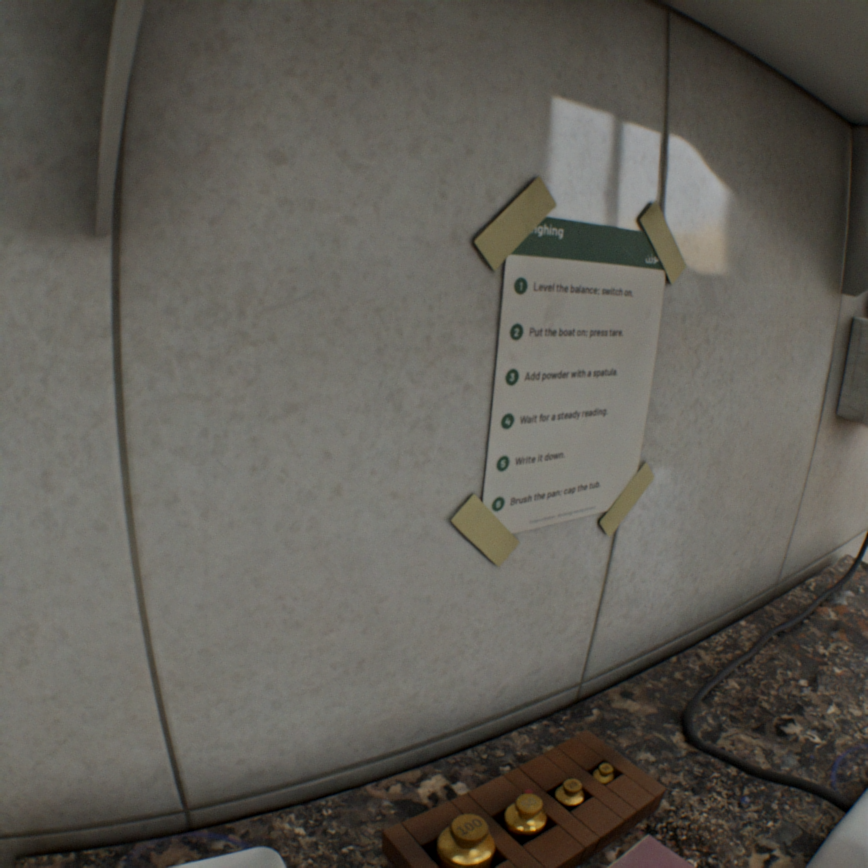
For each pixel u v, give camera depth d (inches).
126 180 7.10
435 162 9.14
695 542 15.84
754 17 9.70
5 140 6.12
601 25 9.81
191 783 10.17
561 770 11.34
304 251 8.59
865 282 15.85
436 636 12.00
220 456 8.85
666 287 12.44
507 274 10.31
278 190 8.14
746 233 13.44
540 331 11.00
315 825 10.43
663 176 11.56
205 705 9.87
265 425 9.07
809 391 17.16
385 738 12.21
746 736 12.83
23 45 5.79
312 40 7.65
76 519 7.99
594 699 14.49
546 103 9.77
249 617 9.83
